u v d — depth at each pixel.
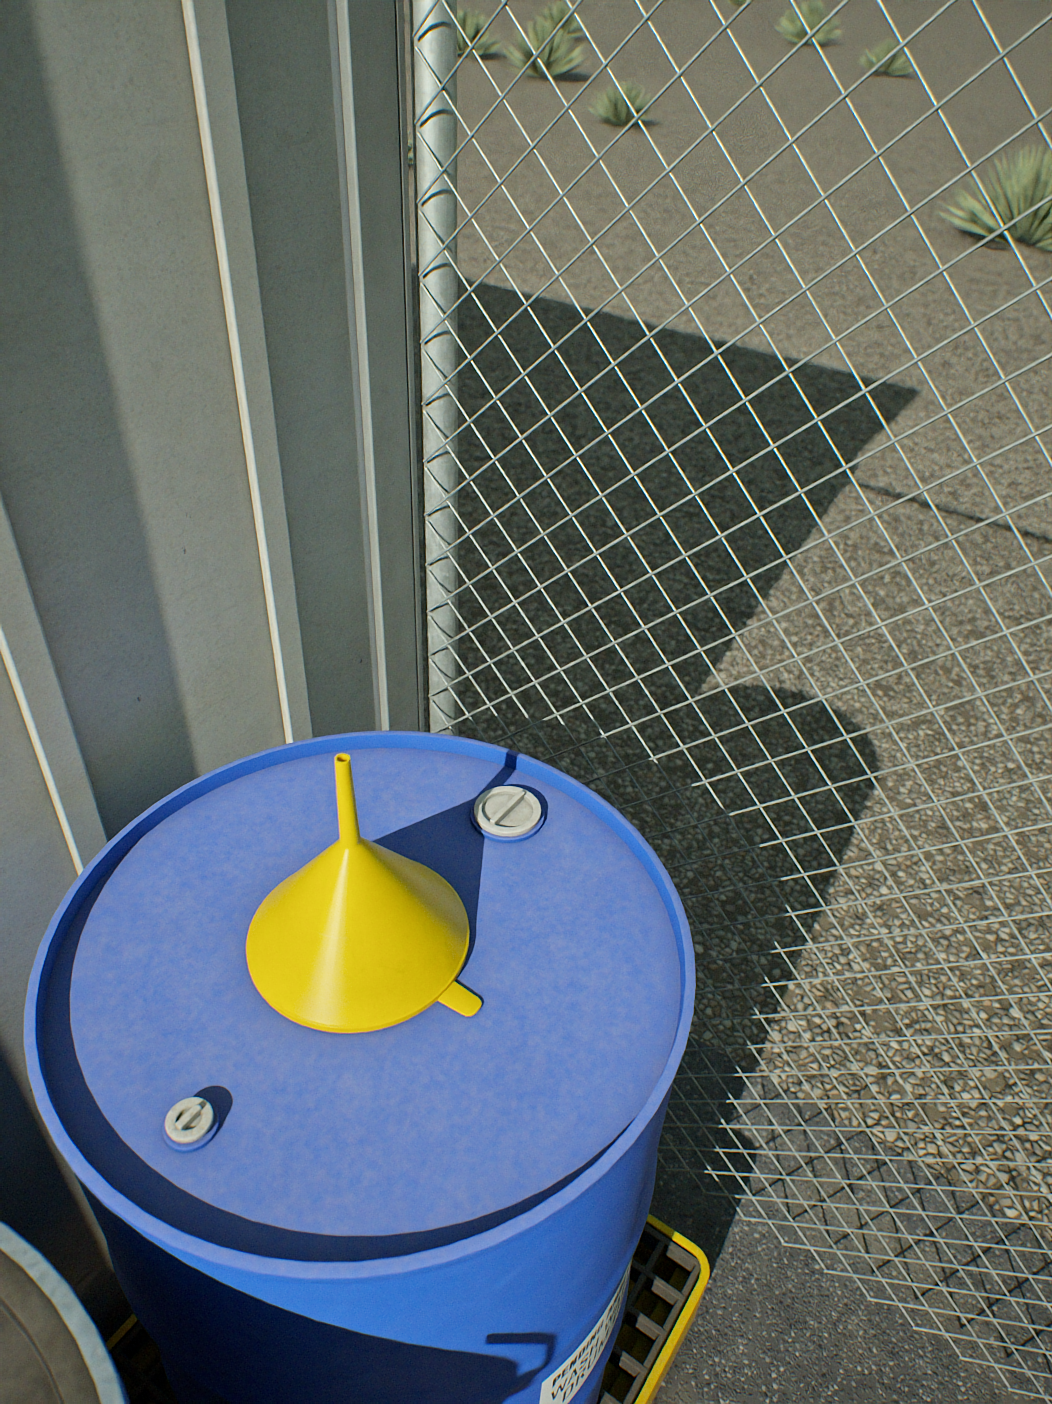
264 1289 0.705
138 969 0.886
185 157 0.864
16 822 0.983
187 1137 0.756
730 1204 1.806
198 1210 0.726
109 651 0.999
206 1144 0.764
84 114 0.779
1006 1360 1.627
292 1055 0.826
